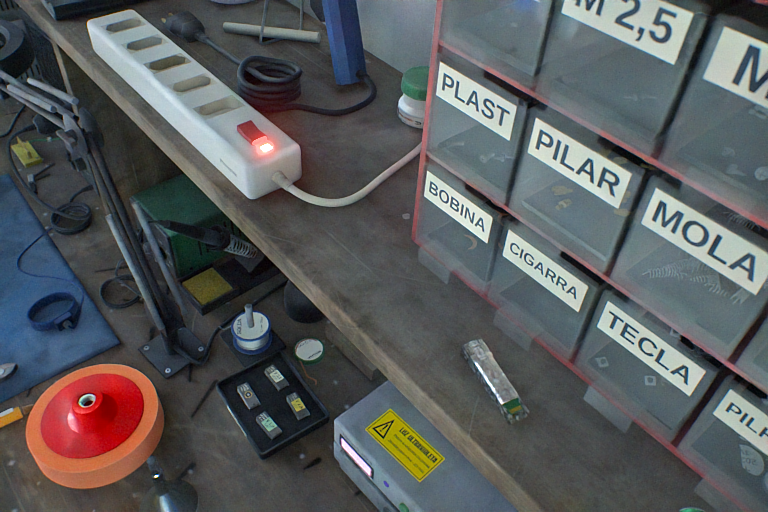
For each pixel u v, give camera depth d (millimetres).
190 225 889
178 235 943
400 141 599
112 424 782
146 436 777
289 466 797
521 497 368
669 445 384
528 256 402
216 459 799
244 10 775
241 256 1014
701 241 305
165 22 716
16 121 1281
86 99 889
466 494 690
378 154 583
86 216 1074
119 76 656
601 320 377
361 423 744
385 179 554
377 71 688
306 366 903
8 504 748
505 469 373
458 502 683
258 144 524
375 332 439
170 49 627
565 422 397
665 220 315
